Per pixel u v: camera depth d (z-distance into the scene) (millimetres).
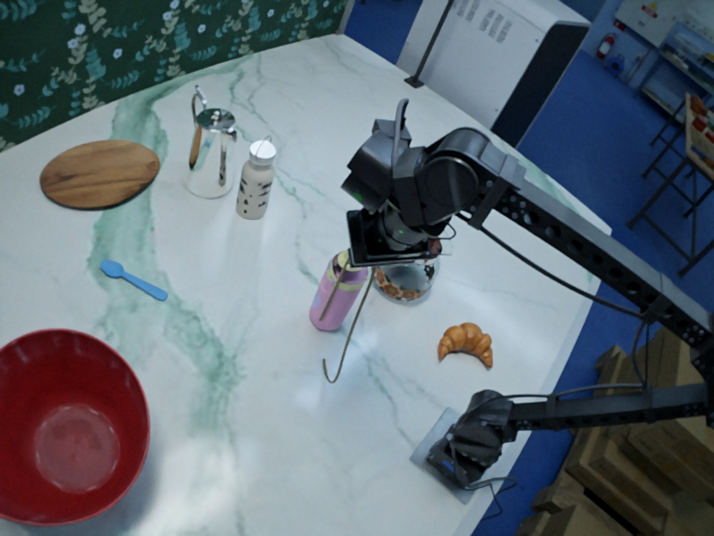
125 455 634
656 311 426
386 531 705
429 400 887
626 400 554
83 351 623
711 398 429
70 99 996
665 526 1470
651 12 5115
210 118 918
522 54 1452
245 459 715
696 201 3690
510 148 1586
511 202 441
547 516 1491
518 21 1400
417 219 469
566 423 612
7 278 745
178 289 866
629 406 543
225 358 814
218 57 1351
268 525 659
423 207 462
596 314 2471
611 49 5980
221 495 666
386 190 486
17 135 921
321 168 1200
